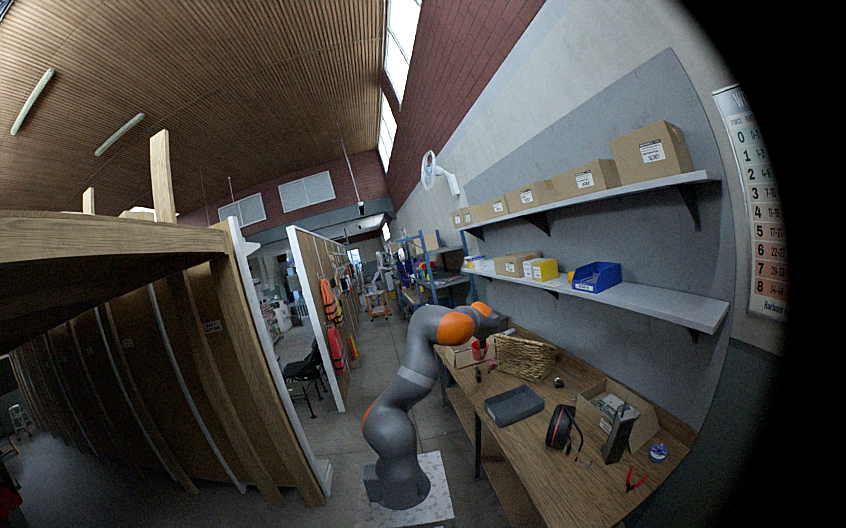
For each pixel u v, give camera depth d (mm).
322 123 4775
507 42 740
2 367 2159
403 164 4314
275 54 2412
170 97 2465
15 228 227
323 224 7353
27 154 1401
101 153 2629
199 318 1398
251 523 1342
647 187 317
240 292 1322
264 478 1497
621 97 340
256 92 3154
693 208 215
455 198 2489
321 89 3538
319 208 7309
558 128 766
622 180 414
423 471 852
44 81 711
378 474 795
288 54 2480
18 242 239
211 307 1477
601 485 370
